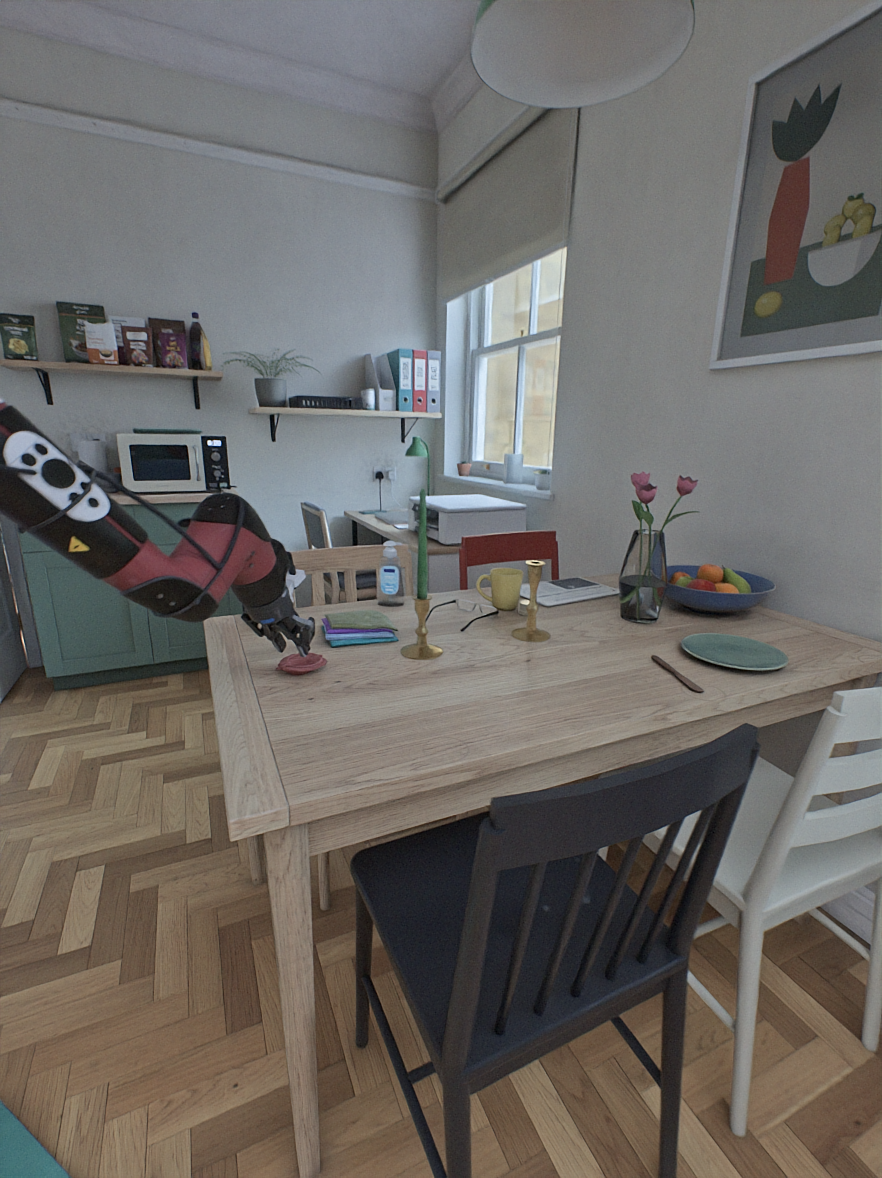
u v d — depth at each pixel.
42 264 2.483
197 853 1.624
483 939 0.581
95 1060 1.089
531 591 1.240
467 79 2.625
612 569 2.097
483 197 2.642
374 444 3.303
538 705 0.943
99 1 2.250
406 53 2.528
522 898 0.918
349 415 2.990
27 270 2.467
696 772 0.611
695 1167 0.944
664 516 1.843
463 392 3.291
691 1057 1.111
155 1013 1.178
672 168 1.682
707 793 0.634
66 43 2.335
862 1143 0.980
